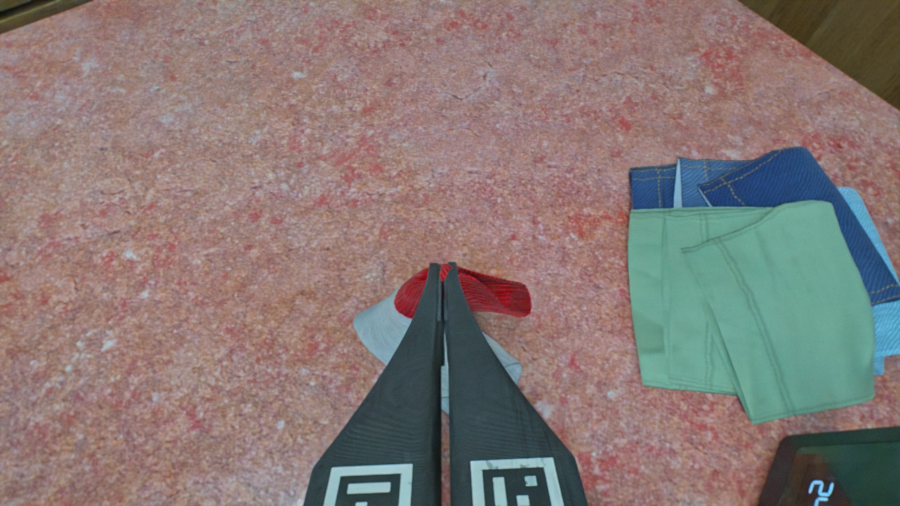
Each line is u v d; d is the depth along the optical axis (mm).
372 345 268
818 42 967
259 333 301
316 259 324
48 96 387
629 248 324
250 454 270
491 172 357
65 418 278
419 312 169
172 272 319
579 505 102
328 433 275
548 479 107
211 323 304
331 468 113
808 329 280
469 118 380
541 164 361
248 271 320
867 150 369
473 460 113
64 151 363
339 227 335
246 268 321
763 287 290
